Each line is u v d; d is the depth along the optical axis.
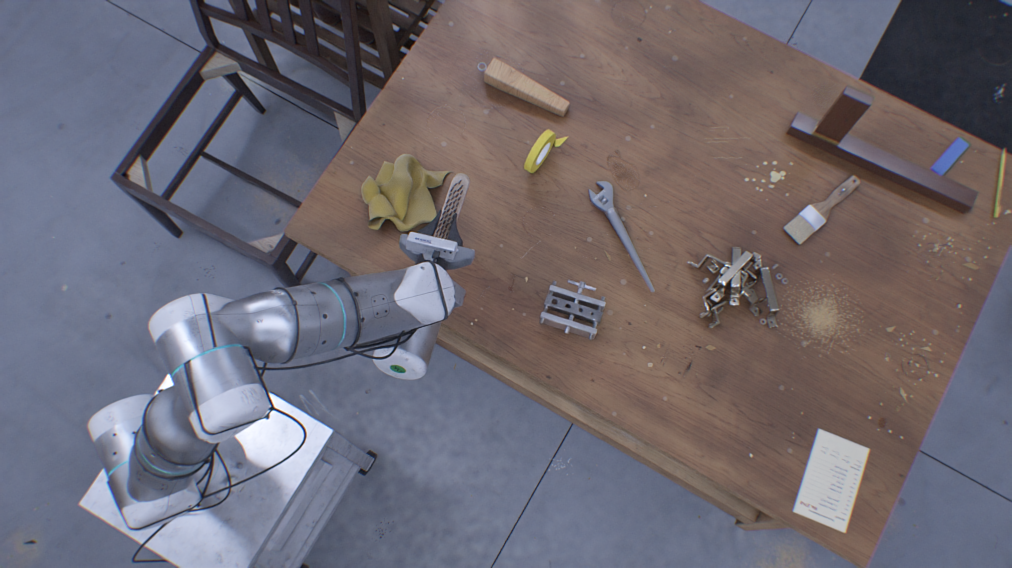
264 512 1.787
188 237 2.696
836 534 1.731
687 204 1.925
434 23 2.046
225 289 2.651
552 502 2.483
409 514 2.470
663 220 1.914
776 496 1.750
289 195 2.738
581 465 2.513
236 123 2.806
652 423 1.789
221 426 1.112
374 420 2.544
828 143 1.929
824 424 1.792
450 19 2.050
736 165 1.952
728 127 1.978
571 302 1.797
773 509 1.743
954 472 2.517
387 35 2.124
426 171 1.890
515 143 1.962
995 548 2.458
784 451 1.775
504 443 2.529
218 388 1.111
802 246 1.900
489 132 1.969
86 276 2.658
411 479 2.498
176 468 1.251
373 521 2.464
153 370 2.579
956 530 2.472
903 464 1.770
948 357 1.833
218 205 2.727
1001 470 2.520
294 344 1.217
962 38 2.912
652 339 1.838
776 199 1.930
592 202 1.920
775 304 1.820
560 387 1.808
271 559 2.223
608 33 2.043
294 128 2.803
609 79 2.009
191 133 2.795
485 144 1.961
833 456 1.773
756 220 1.916
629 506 2.482
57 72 2.852
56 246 2.684
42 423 2.532
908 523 2.476
